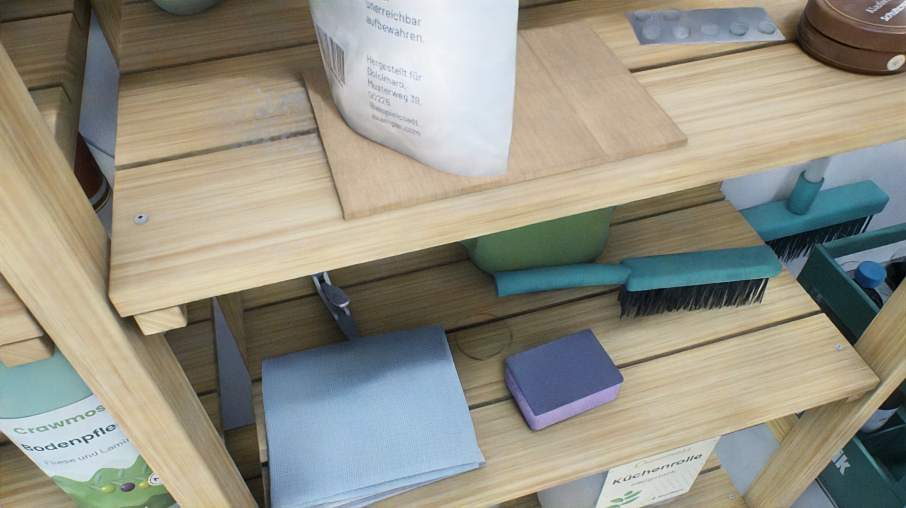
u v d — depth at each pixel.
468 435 0.564
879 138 0.369
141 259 0.304
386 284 0.734
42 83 0.398
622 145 0.345
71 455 0.461
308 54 0.415
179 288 0.299
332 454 0.551
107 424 0.454
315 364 0.608
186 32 0.434
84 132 0.633
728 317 0.698
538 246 0.689
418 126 0.318
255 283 0.310
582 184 0.333
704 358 0.665
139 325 0.311
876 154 1.026
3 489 0.587
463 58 0.284
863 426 0.986
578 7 0.448
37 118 0.261
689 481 0.865
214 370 0.664
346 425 0.567
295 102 0.382
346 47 0.321
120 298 0.293
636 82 0.382
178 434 0.374
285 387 0.594
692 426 0.617
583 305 0.711
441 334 0.633
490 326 0.695
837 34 0.384
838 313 0.934
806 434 0.775
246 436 1.010
